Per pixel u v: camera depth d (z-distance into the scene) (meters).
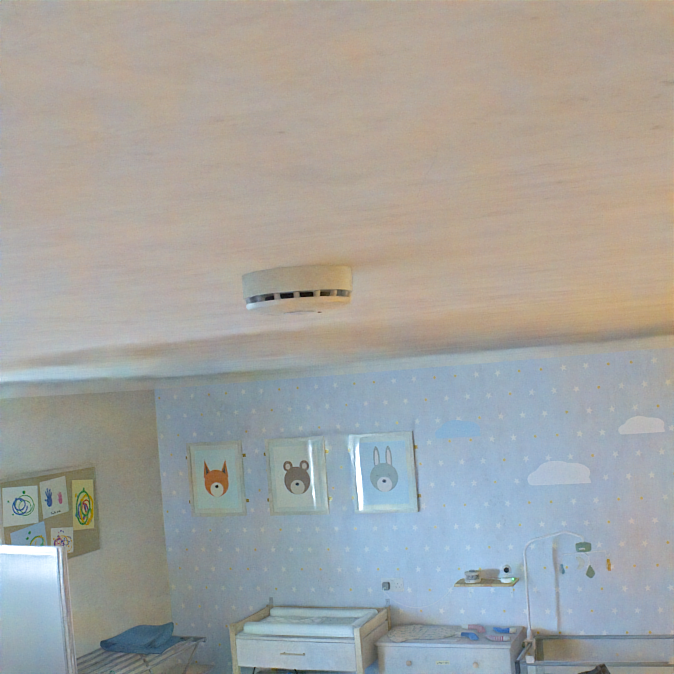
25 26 0.293
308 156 0.503
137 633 5.712
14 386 5.284
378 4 0.302
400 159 0.526
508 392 5.773
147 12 0.293
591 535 5.575
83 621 5.702
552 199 0.688
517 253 0.999
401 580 5.988
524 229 0.828
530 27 0.332
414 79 0.384
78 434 5.846
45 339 1.756
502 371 5.789
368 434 6.071
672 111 0.459
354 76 0.375
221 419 6.480
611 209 0.751
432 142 0.493
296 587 6.258
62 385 5.698
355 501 6.095
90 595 5.794
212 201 0.602
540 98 0.424
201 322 1.638
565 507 5.634
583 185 0.641
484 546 5.808
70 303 1.151
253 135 0.452
